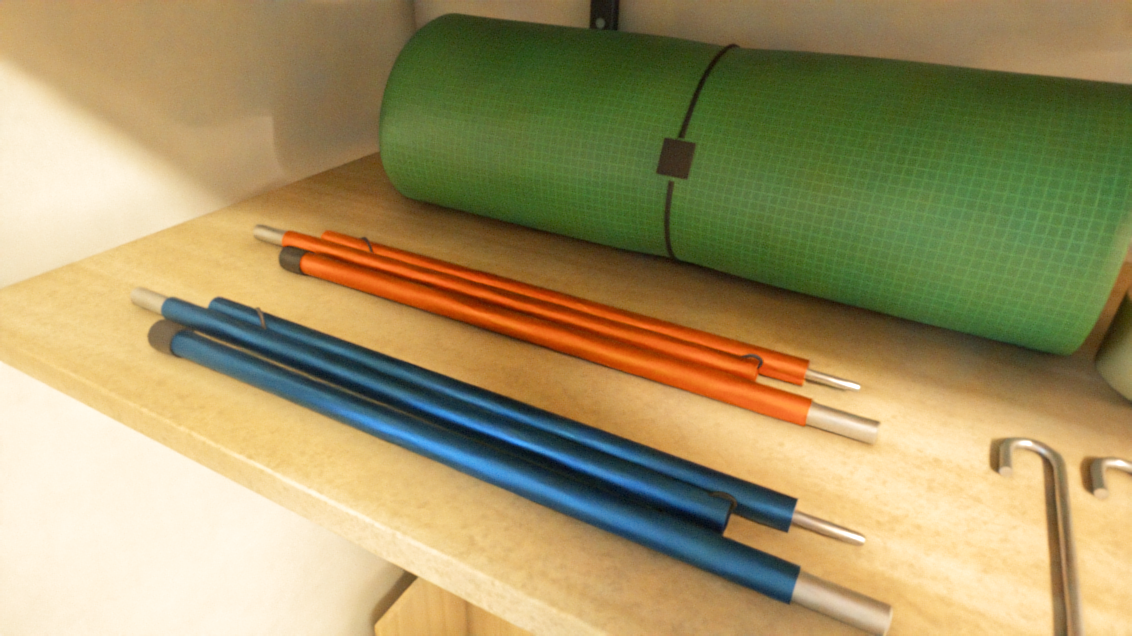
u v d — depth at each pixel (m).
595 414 0.384
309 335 0.419
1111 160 0.371
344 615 1.042
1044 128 0.389
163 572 0.728
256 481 0.350
